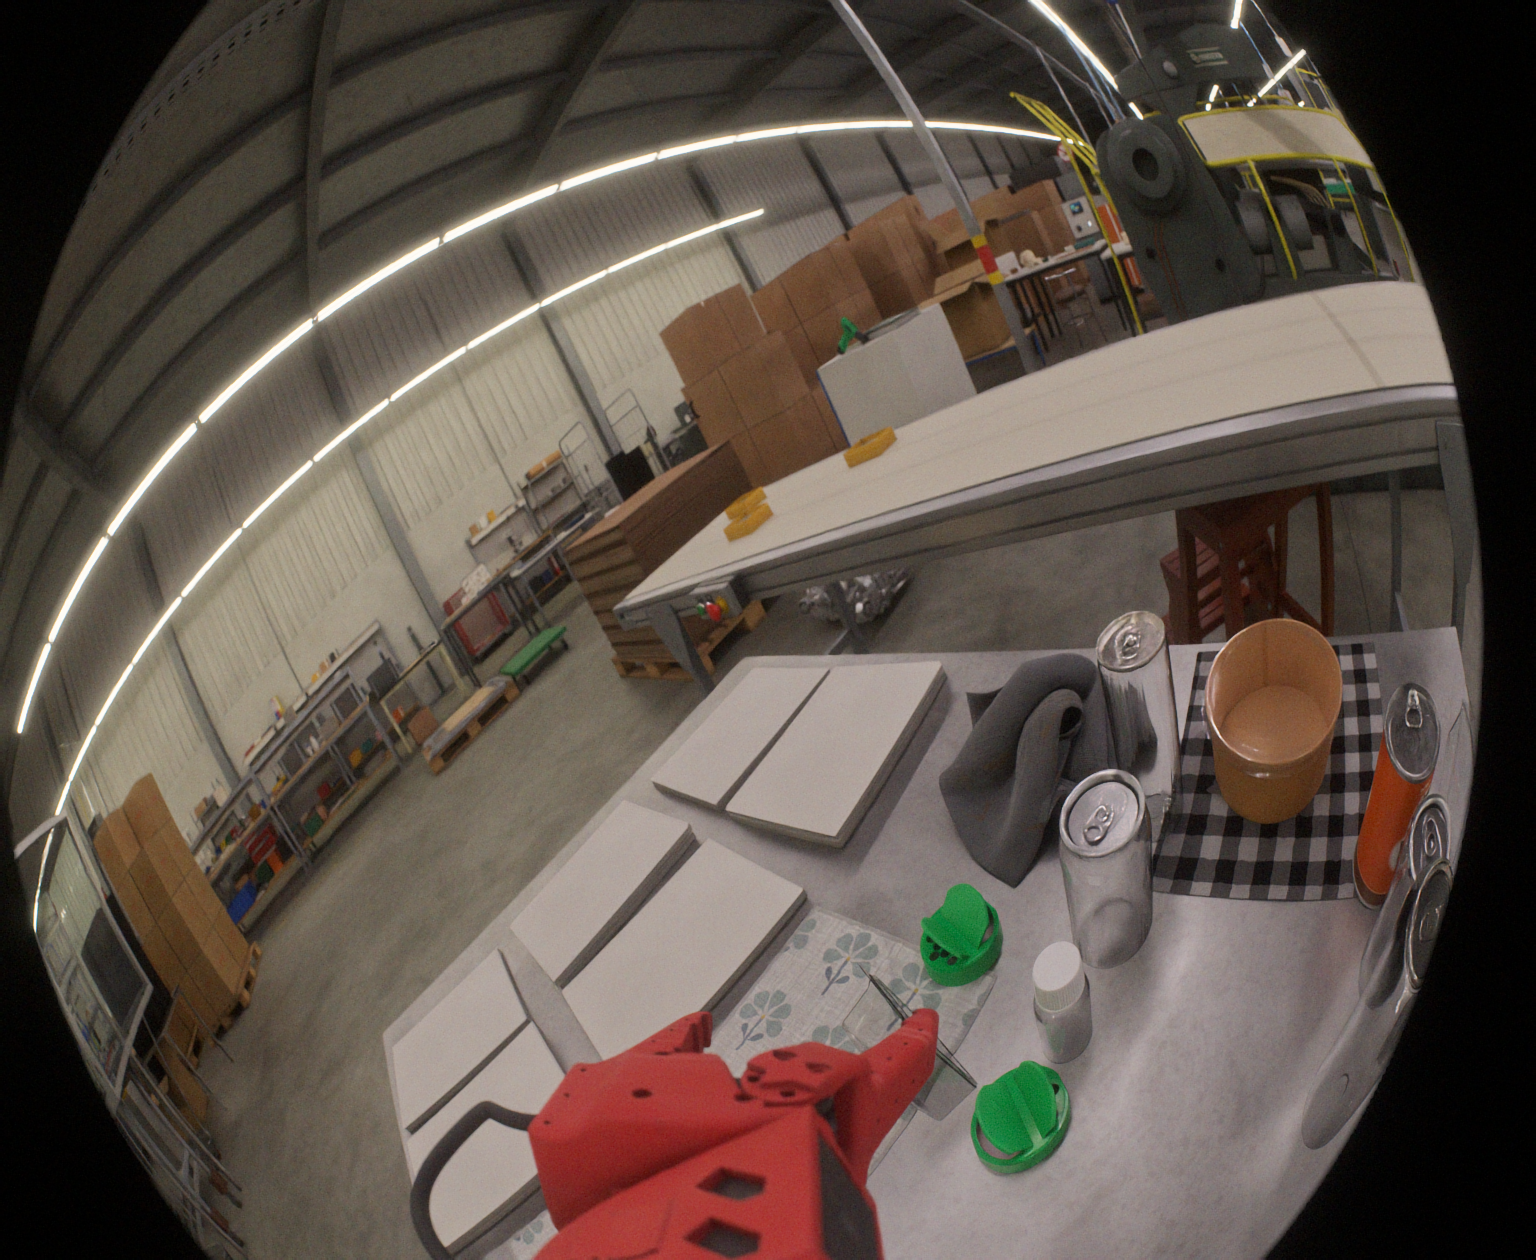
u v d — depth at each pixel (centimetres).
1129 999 27.8
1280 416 43.9
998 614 231.8
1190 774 37.2
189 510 655.6
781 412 530.6
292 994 298.0
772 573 138.8
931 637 249.6
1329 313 45.2
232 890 676.4
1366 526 98.6
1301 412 40.5
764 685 94.8
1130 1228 14.4
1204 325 82.3
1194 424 58.5
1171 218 136.1
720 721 93.3
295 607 808.9
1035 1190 21.5
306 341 794.9
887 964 43.9
